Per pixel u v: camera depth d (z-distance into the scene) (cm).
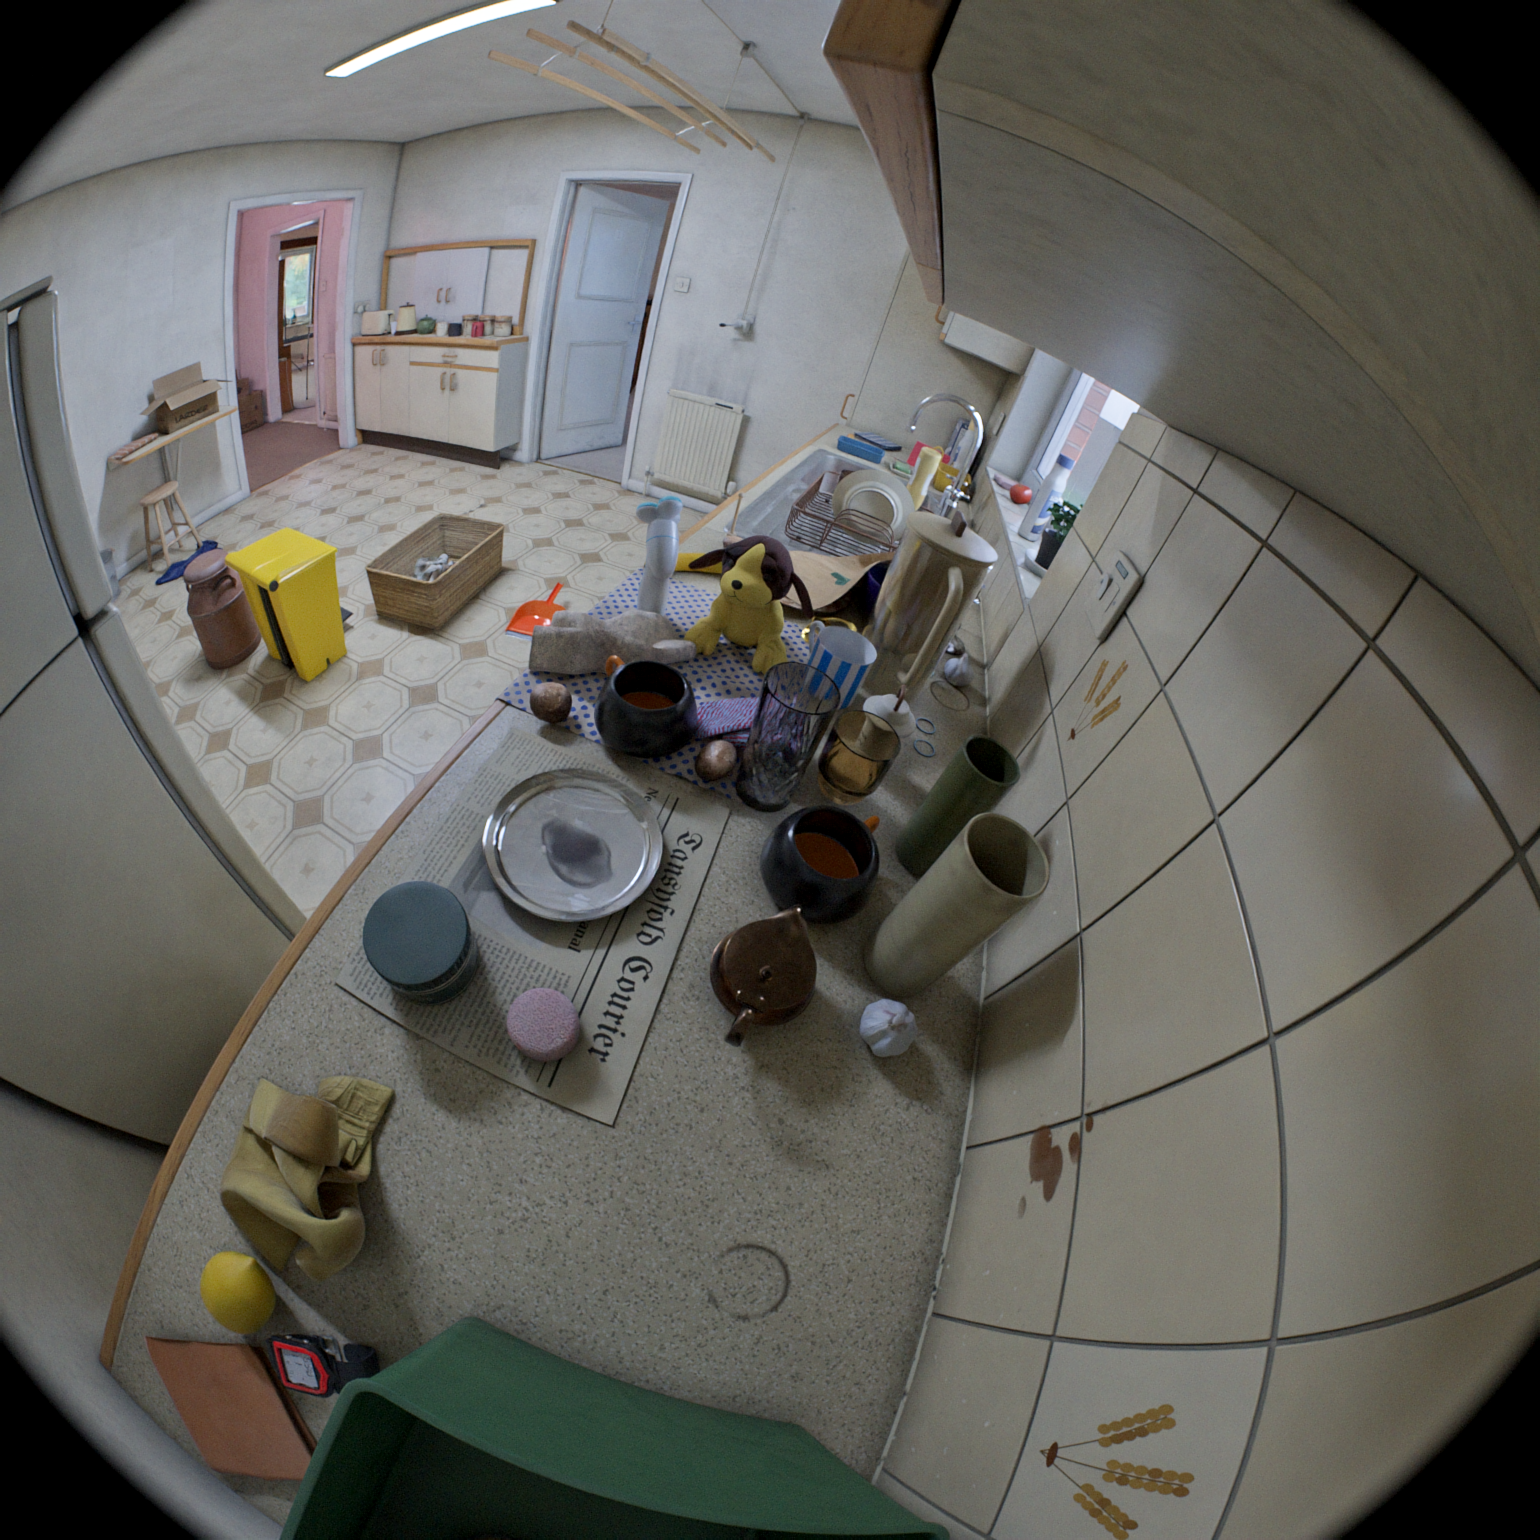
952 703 82.9
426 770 152.4
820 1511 8.6
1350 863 16.3
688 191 187.1
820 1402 22.1
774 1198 33.8
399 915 35.1
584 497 303.3
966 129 5.7
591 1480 7.9
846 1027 45.1
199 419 150.5
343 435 295.6
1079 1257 20.5
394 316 245.1
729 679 72.0
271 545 135.7
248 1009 29.5
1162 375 22.1
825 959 49.2
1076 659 57.7
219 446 191.9
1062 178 6.2
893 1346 26.1
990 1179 33.1
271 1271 16.8
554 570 241.2
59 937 26.2
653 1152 34.3
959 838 38.2
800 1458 14.5
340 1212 20.4
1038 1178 28.2
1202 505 37.1
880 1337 26.6
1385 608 16.2
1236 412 18.3
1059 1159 27.5
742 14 59.2
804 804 61.3
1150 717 39.4
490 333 252.6
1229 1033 20.2
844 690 71.2
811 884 47.8
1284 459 19.6
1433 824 11.7
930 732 75.9
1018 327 35.7
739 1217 32.2
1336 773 18.7
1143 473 50.4
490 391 266.6
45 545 17.6
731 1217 32.1
